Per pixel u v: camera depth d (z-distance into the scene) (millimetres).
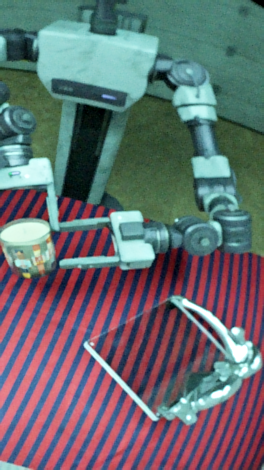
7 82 2524
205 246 560
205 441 590
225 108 2221
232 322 717
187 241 561
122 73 678
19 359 698
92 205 877
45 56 698
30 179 583
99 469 580
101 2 518
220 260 796
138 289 764
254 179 1986
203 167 711
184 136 2179
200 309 703
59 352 702
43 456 600
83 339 714
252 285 761
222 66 1839
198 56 1853
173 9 1504
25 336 720
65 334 720
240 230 539
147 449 594
